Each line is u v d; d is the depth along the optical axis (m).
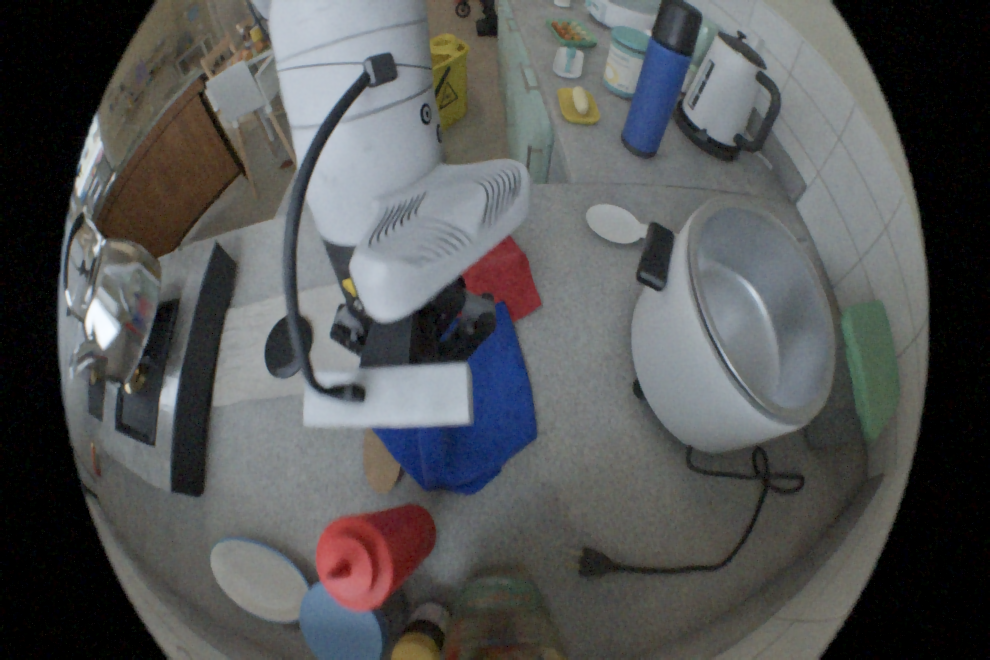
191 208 1.387
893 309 0.229
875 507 0.160
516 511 0.310
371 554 0.156
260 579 0.258
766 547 0.267
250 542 0.264
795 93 0.409
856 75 0.169
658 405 0.310
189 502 0.284
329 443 0.334
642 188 0.489
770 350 0.310
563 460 0.330
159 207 1.153
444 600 0.272
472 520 0.306
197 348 0.321
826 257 0.432
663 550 0.285
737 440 0.241
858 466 0.276
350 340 0.216
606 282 0.416
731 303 0.343
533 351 0.379
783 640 0.125
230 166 1.511
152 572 0.202
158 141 0.943
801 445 0.314
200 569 0.246
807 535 0.258
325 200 0.120
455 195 0.119
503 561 0.289
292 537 0.288
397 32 0.090
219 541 0.257
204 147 1.274
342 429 0.341
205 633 0.167
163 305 0.315
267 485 0.309
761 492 0.298
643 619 0.255
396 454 0.315
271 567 0.267
